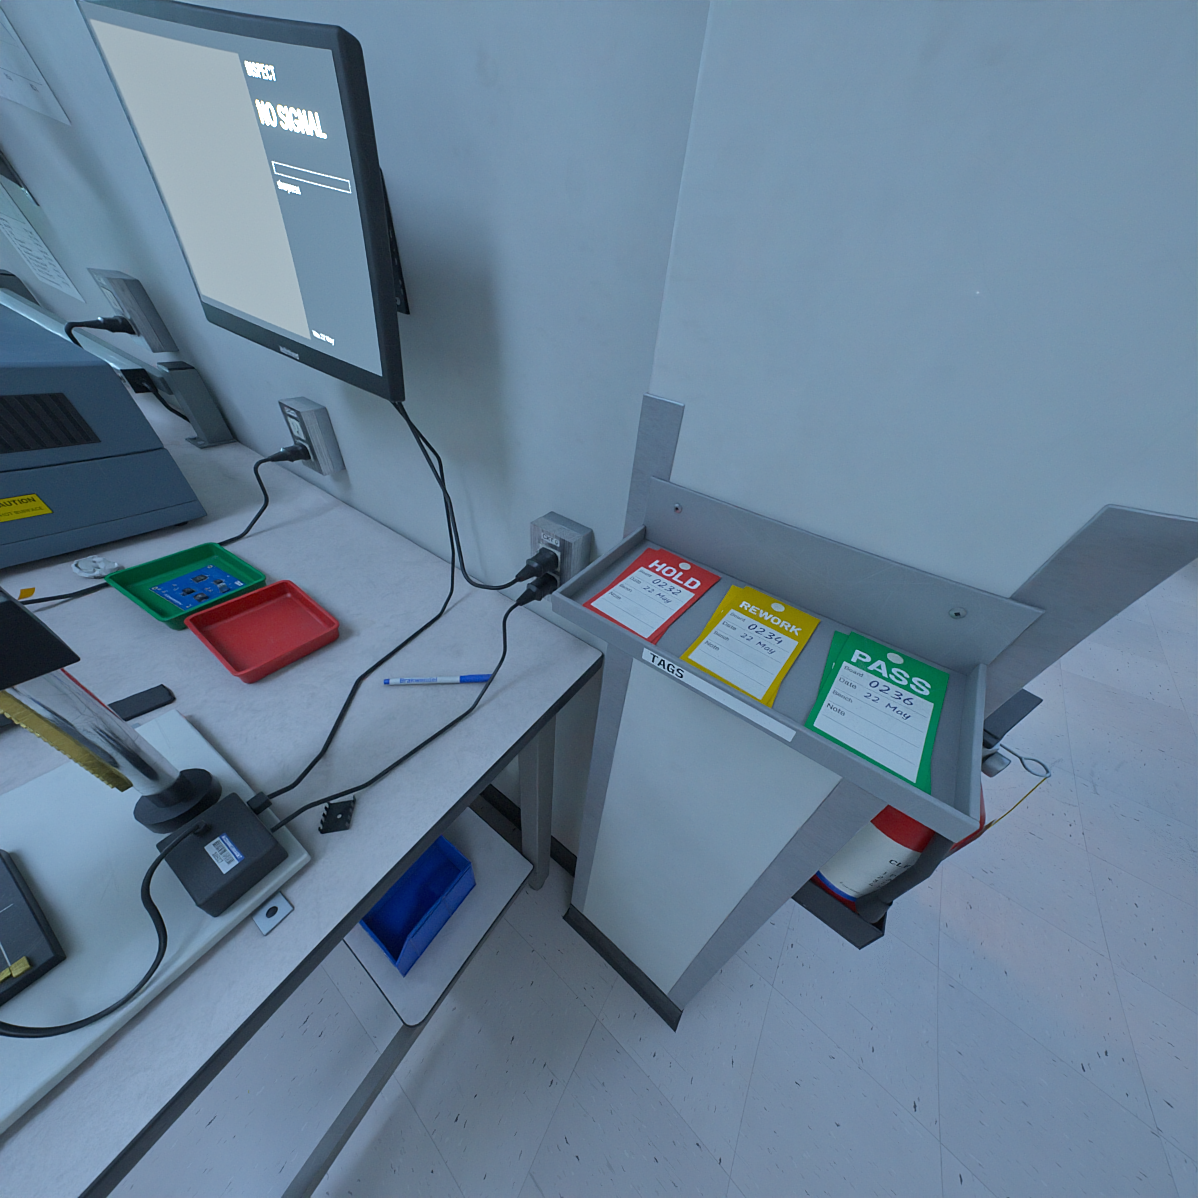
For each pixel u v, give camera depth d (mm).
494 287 492
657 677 514
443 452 688
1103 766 1707
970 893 1346
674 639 321
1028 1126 1057
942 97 217
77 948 397
